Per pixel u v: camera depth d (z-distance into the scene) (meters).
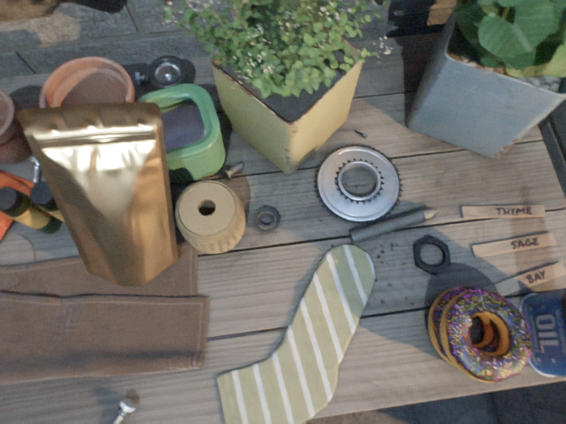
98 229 0.452
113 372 0.487
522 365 0.450
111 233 0.454
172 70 0.604
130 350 0.506
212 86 0.639
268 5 0.394
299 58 0.422
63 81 0.537
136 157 0.425
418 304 0.532
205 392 0.496
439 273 0.546
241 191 0.581
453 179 0.590
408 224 0.553
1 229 0.546
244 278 0.541
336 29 0.466
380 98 0.634
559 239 0.563
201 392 0.496
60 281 0.537
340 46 0.382
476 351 0.450
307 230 0.563
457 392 0.498
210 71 0.648
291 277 0.542
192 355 0.498
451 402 1.227
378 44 0.668
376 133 0.614
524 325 0.465
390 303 0.532
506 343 0.463
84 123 0.399
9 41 0.618
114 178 0.428
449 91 0.510
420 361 0.509
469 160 0.601
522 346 0.455
